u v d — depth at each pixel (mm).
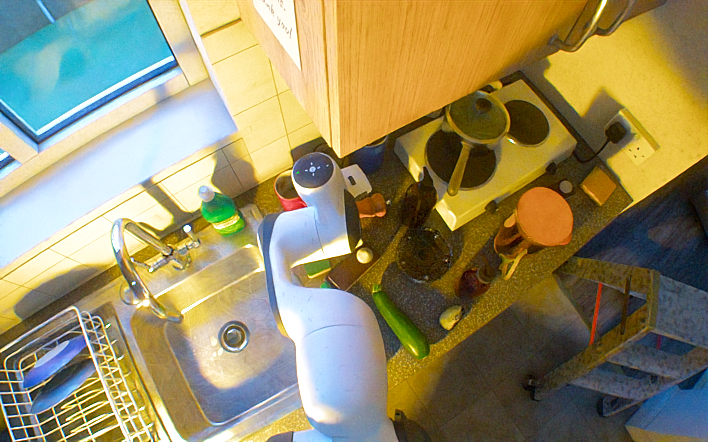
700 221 1985
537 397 1543
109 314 846
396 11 296
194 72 798
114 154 752
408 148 971
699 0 588
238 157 861
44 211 693
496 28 402
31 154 678
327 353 412
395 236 959
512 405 1613
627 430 1549
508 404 1614
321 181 625
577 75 1003
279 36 413
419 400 1618
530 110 1028
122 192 719
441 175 934
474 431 1565
